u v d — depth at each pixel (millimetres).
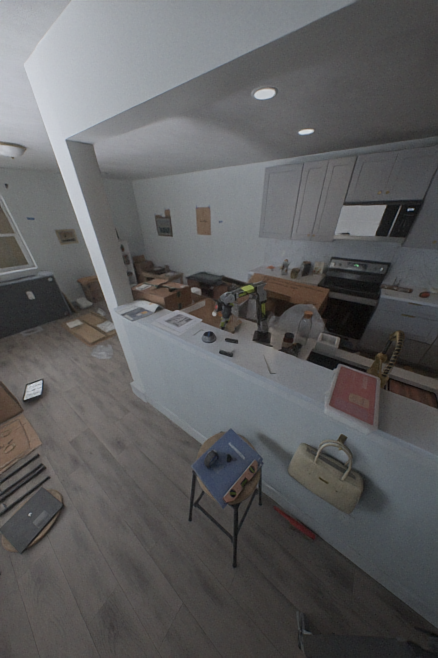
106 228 1354
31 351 3064
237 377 1089
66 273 4441
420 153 1993
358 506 976
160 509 1428
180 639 994
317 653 766
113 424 2001
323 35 443
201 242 4475
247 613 1056
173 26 554
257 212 3474
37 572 1184
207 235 4298
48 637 1003
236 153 2611
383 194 2269
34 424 2010
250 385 1053
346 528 1113
